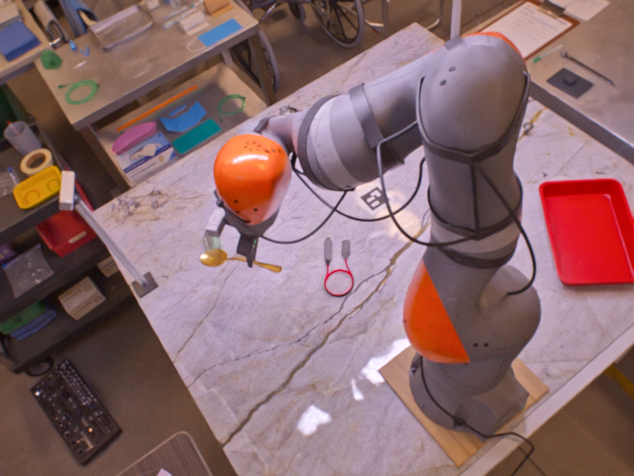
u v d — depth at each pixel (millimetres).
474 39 681
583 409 2053
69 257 2161
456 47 675
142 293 1521
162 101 2767
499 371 1042
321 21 3479
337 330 1392
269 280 1502
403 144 770
